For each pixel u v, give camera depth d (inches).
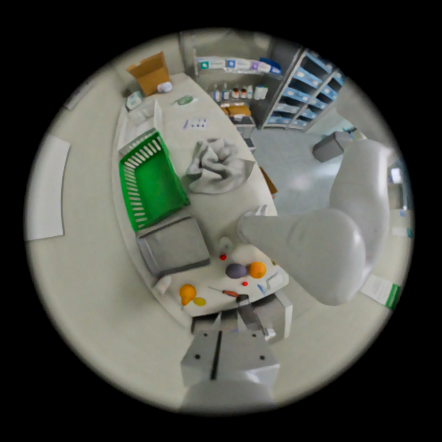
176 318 11.12
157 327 7.38
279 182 47.63
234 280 13.85
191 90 10.26
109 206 8.61
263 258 13.67
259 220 8.40
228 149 10.92
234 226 13.17
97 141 4.87
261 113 33.51
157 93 9.65
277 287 14.31
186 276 13.63
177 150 12.06
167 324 9.23
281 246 4.01
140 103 9.57
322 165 46.84
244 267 12.58
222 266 13.60
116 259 7.75
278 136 44.89
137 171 11.92
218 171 11.31
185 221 12.90
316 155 44.67
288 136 44.81
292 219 4.29
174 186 12.39
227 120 11.70
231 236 13.27
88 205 5.15
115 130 7.86
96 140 4.61
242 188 12.79
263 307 13.21
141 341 3.96
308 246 2.35
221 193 12.59
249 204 12.99
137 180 11.80
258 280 13.99
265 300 14.62
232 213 13.03
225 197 12.84
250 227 9.46
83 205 4.43
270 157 46.30
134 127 10.29
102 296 3.77
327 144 29.60
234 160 12.20
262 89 16.08
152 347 4.30
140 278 10.26
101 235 6.55
